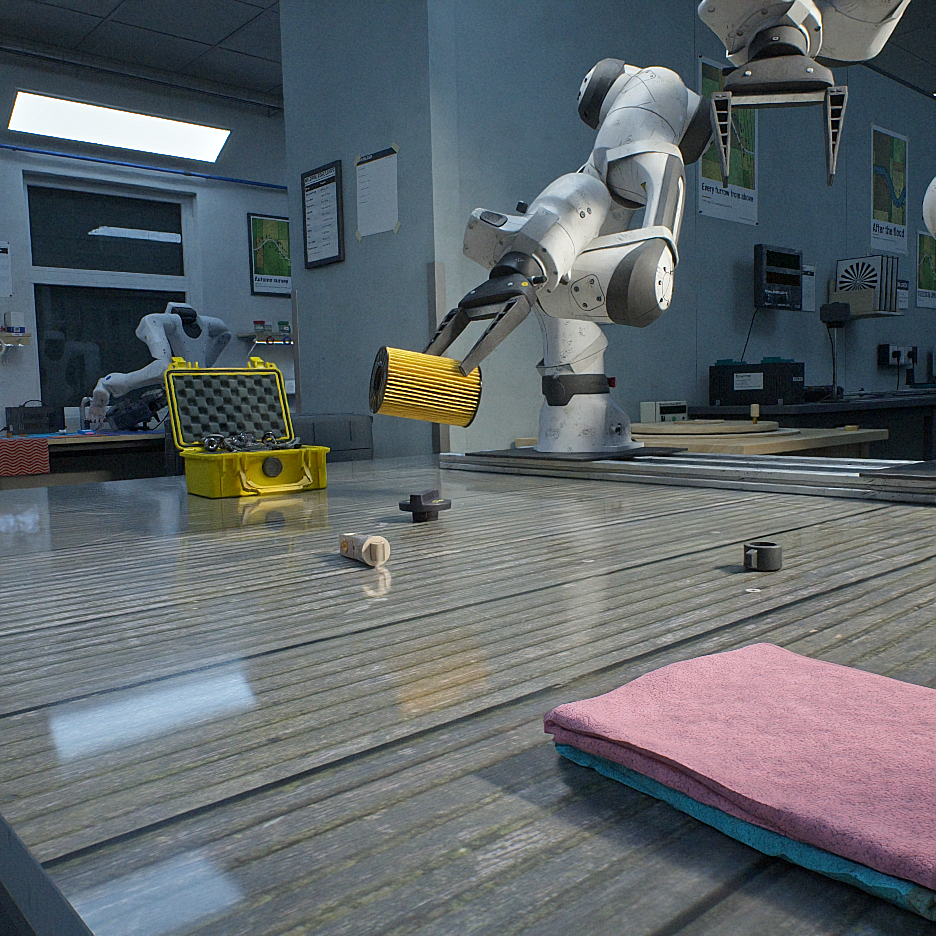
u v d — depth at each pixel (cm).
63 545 93.3
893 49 529.1
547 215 104.7
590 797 32.3
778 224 377.9
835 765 30.2
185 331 439.1
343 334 289.6
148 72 523.9
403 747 37.4
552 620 57.4
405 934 24.4
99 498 138.5
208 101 549.0
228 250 562.0
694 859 27.9
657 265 108.2
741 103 88.6
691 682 38.4
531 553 81.3
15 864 31.2
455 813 31.4
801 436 244.2
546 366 162.6
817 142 396.5
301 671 48.1
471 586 68.1
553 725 34.6
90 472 512.0
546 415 163.2
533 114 279.2
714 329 349.9
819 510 103.9
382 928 24.7
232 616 60.7
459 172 260.3
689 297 338.0
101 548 90.7
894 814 26.7
